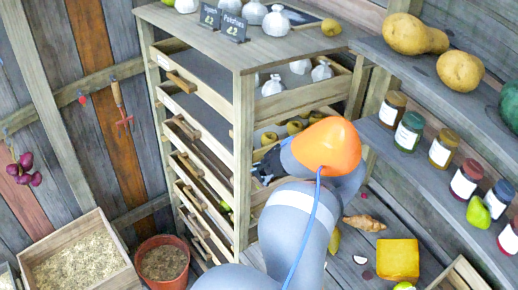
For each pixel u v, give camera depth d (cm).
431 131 95.5
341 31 86.8
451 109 56.9
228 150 108.9
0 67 96.3
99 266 166.3
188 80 103.1
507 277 71.2
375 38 69.7
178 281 197.2
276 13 77.5
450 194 83.0
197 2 90.9
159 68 137.2
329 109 120.4
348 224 129.0
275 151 86.4
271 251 65.0
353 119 113.4
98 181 168.9
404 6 69.8
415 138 84.0
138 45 122.6
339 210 67.4
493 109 57.7
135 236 217.3
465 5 58.4
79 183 153.8
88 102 131.9
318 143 67.7
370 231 126.2
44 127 121.7
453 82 56.0
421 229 125.9
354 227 129.2
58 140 130.0
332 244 120.1
